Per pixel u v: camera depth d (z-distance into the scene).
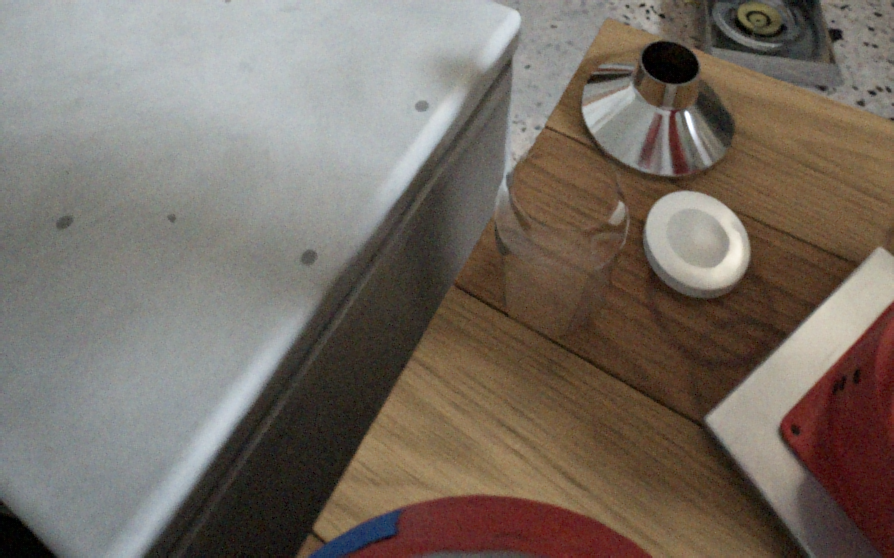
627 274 0.437
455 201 0.673
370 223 0.503
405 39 0.642
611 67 0.550
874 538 0.321
